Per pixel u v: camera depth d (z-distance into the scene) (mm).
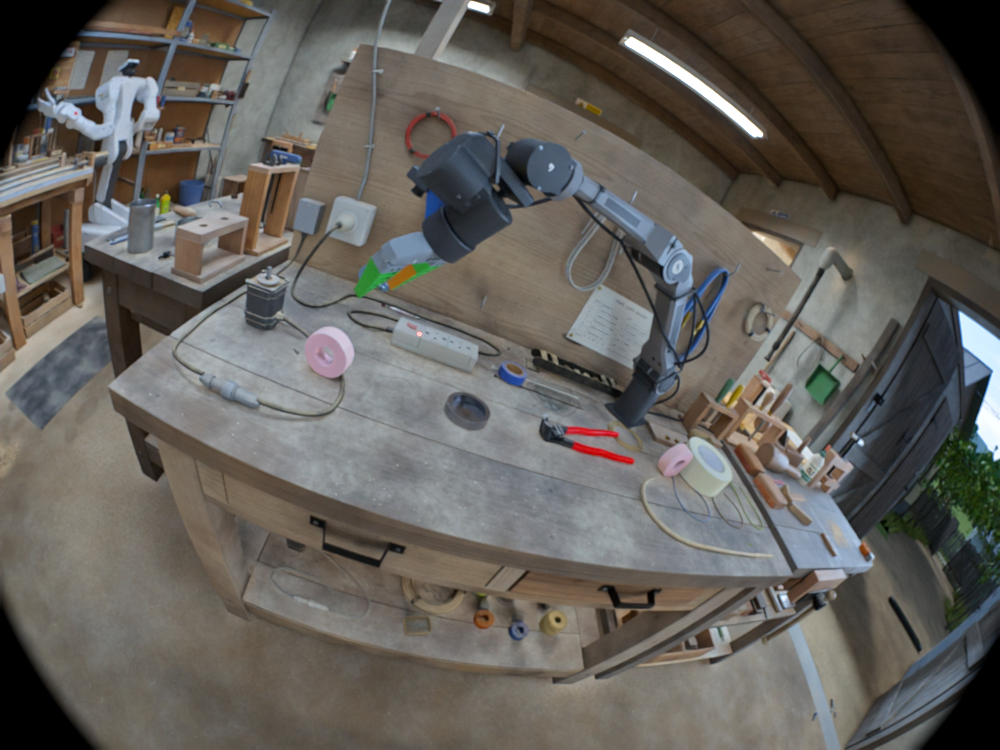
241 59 1809
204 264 553
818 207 2215
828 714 897
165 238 581
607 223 719
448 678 874
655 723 890
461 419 528
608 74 2899
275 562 775
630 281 789
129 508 722
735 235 721
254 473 329
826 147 1617
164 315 566
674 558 481
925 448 2054
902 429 1679
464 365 658
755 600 887
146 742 232
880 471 1860
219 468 328
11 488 344
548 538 429
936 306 1198
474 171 315
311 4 2113
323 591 783
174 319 574
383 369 566
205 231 488
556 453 582
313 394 451
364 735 619
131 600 524
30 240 661
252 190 616
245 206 633
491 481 471
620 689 1003
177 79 1433
